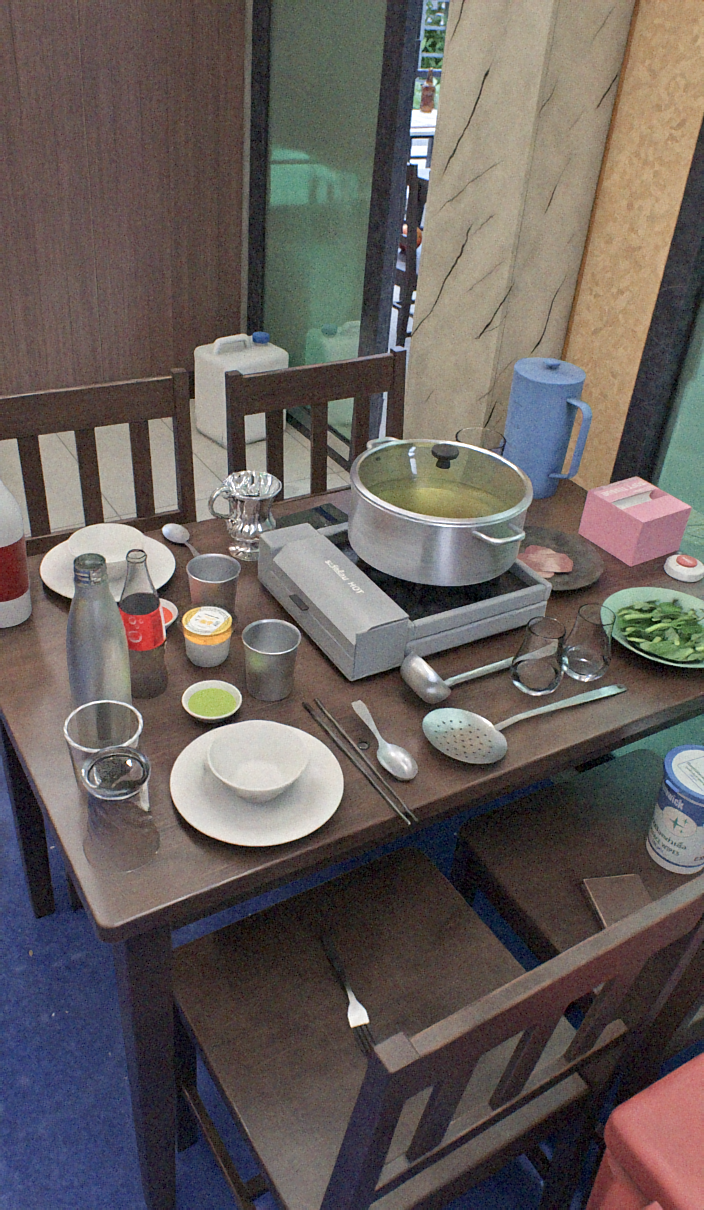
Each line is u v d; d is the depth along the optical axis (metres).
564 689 1.335
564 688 1.337
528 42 1.609
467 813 2.154
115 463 3.436
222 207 3.610
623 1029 1.089
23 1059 1.620
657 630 1.432
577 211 1.790
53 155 3.226
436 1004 1.257
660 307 1.723
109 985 1.744
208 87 3.361
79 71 3.134
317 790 1.131
